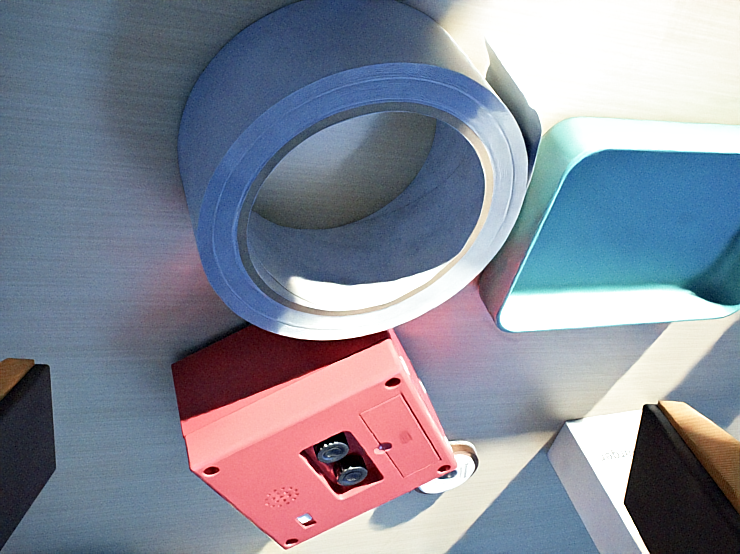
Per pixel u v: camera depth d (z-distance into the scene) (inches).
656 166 13.31
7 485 3.44
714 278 16.11
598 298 15.09
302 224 11.94
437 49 9.07
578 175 12.88
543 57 11.17
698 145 12.13
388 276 11.33
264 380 12.07
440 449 13.31
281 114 8.42
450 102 9.00
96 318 11.97
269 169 8.86
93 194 10.46
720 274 16.06
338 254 11.72
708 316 15.55
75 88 9.38
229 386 12.23
